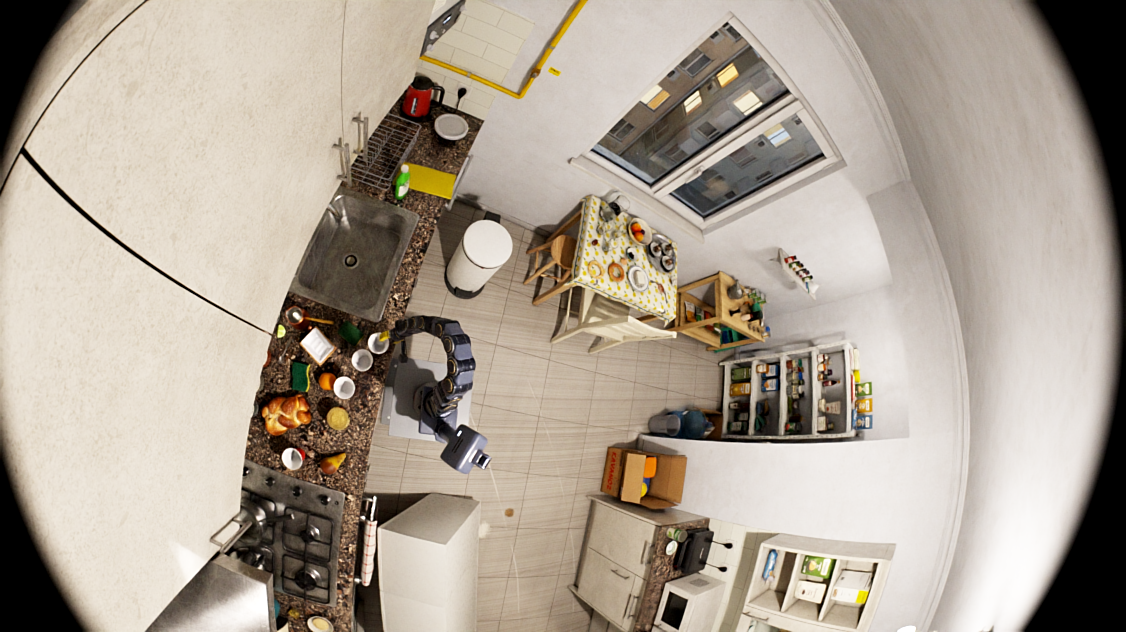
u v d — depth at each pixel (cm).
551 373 252.4
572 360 263.9
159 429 18.4
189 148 16.8
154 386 18.0
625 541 183.6
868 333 225.8
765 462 164.5
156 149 12.0
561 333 265.1
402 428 118.0
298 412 91.9
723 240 233.9
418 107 139.6
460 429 67.7
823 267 226.4
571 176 205.7
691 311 314.1
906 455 86.2
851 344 241.2
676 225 223.9
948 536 42.4
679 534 152.4
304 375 98.8
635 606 147.9
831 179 143.9
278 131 33.6
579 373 264.2
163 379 20.0
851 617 58.7
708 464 202.9
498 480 211.2
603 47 116.6
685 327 295.7
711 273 284.3
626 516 193.6
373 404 111.7
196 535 22.1
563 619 196.4
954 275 68.6
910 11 15.2
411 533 118.2
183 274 22.4
